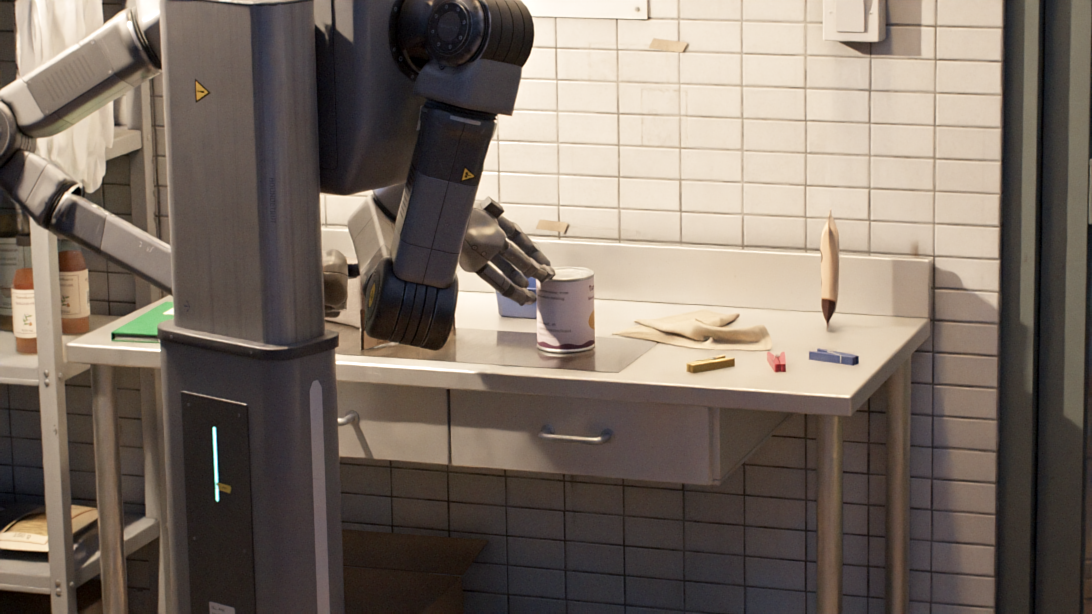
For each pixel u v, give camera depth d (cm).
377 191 422.8
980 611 473.1
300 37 373.6
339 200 493.9
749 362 437.4
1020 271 461.7
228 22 373.2
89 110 410.4
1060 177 459.7
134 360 452.7
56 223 405.6
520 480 493.9
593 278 445.3
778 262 468.4
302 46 374.1
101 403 458.7
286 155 374.4
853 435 473.8
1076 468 468.5
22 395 521.0
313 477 383.0
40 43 453.4
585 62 475.2
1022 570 471.6
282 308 378.0
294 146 375.2
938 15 455.5
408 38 378.8
